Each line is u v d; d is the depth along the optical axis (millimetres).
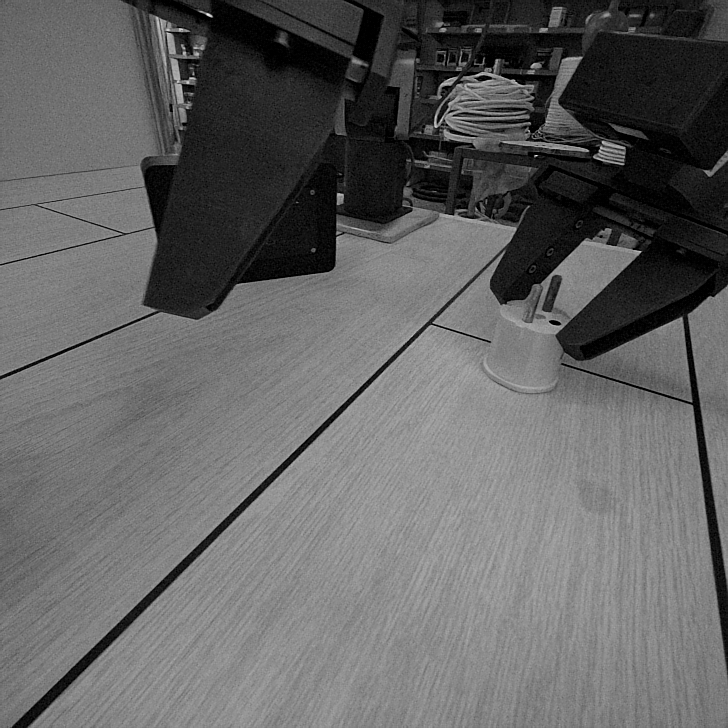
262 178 107
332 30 104
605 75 196
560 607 160
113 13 701
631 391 280
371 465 213
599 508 199
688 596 167
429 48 4497
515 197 4049
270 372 275
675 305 236
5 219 498
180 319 326
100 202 583
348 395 260
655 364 310
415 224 553
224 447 218
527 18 3963
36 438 217
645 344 335
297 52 108
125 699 130
